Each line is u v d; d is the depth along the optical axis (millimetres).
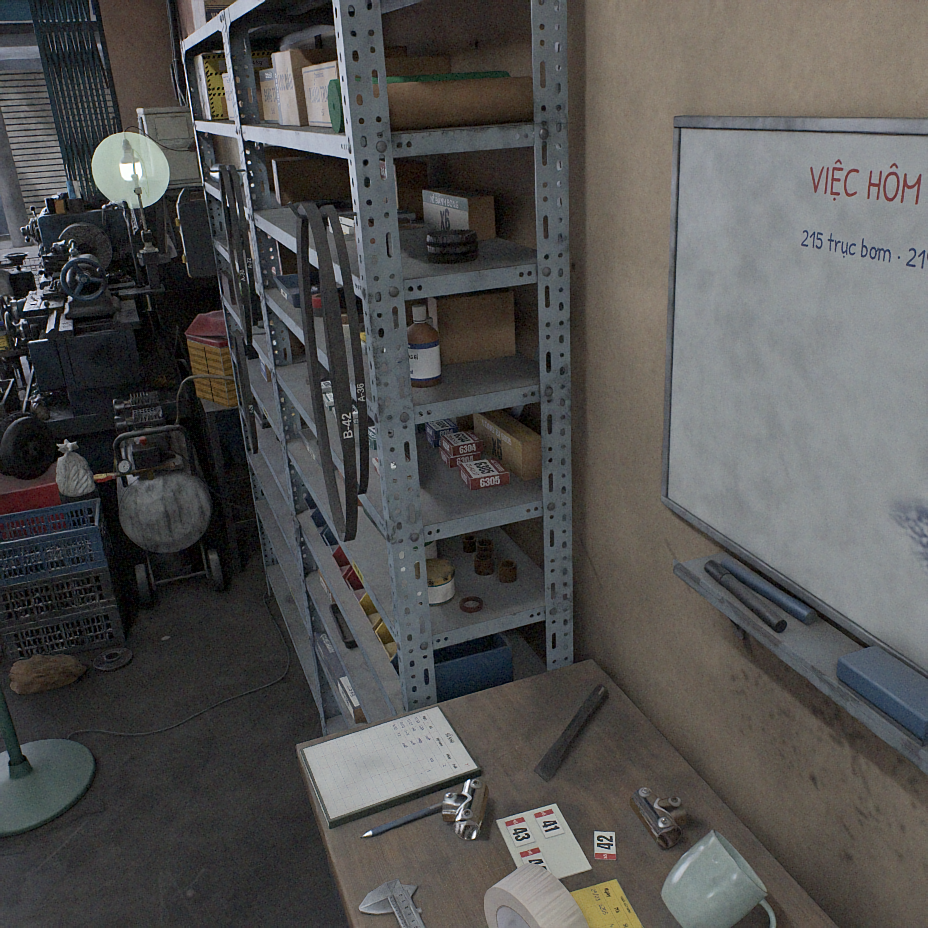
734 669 1136
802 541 948
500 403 1323
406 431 1279
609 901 1041
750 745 1135
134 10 5554
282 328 2165
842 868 1008
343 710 2187
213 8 2530
